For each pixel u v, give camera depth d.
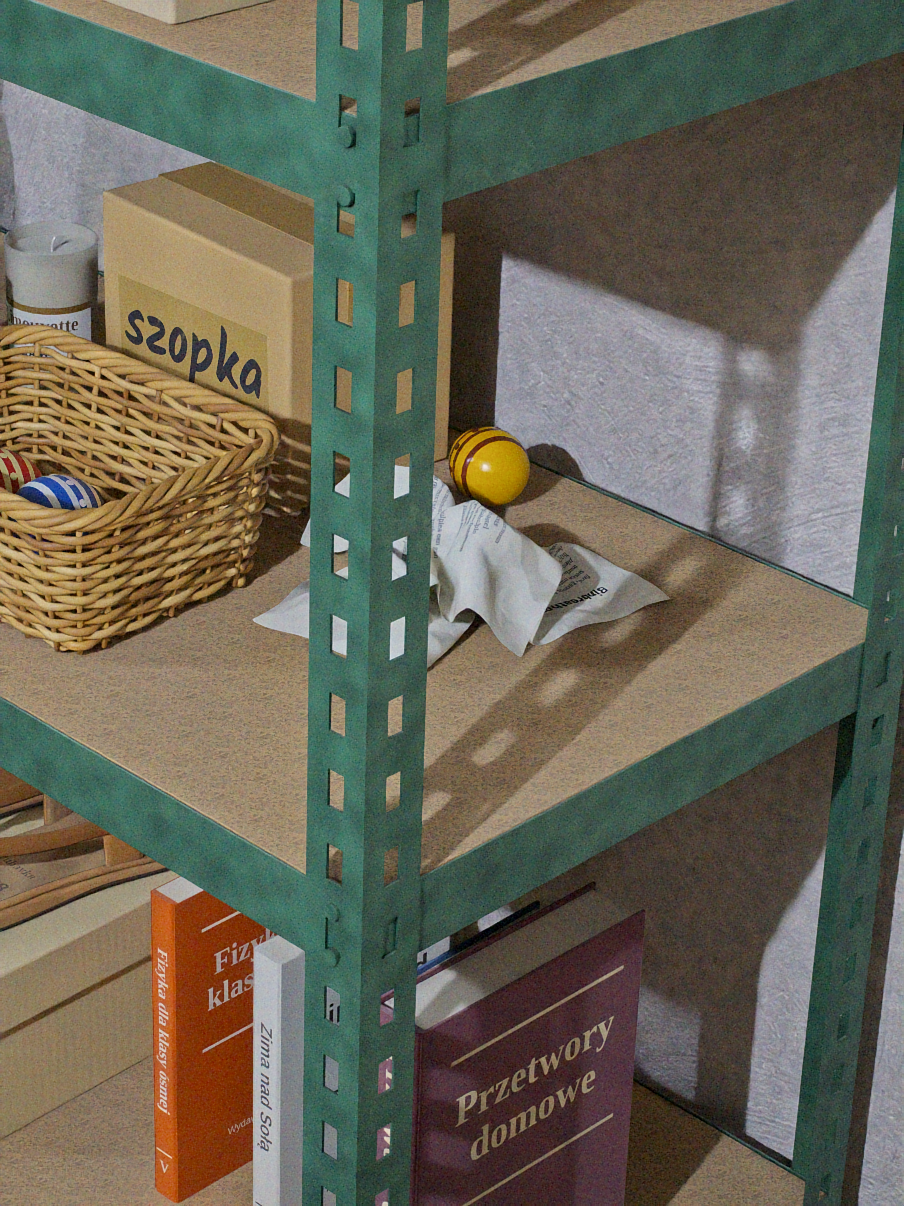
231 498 1.547
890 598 1.588
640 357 1.702
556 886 1.900
